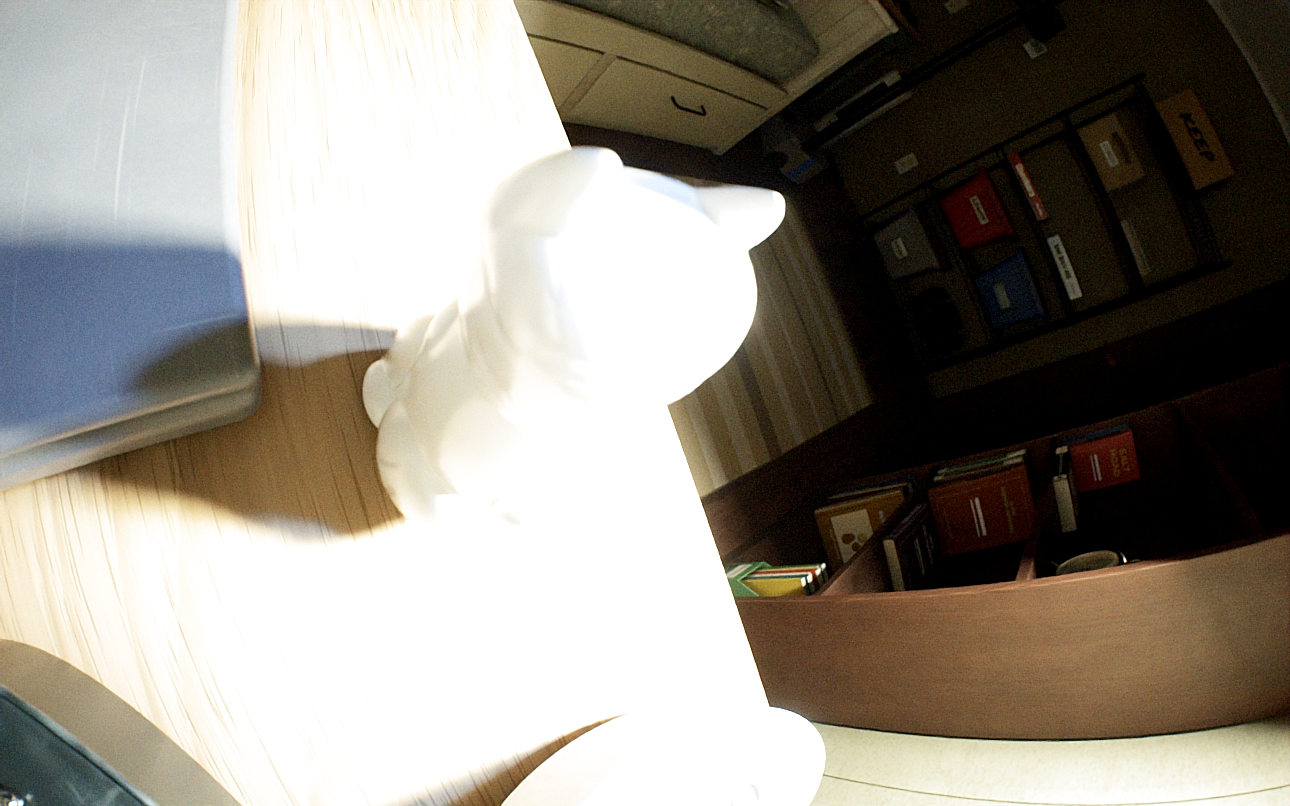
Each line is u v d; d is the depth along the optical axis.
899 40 1.838
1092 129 1.236
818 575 0.865
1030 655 0.460
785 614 0.751
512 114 0.142
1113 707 0.371
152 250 0.055
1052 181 1.614
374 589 0.089
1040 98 1.526
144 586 0.062
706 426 1.236
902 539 0.866
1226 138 0.923
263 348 0.087
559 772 0.087
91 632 0.053
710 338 0.055
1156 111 1.002
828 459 1.547
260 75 0.095
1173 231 1.249
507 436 0.068
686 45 1.066
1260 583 0.236
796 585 0.859
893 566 0.855
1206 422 0.627
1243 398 0.549
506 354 0.051
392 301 0.106
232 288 0.062
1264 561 0.234
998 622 0.492
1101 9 1.138
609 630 0.117
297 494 0.085
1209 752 0.238
